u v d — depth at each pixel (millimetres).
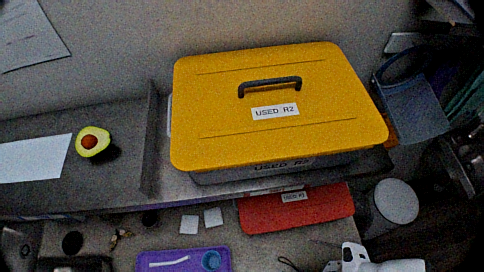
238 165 391
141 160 467
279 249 824
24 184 507
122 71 570
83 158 544
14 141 583
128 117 610
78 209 472
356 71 676
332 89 473
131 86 614
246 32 530
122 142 566
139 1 438
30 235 1024
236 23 508
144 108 626
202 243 847
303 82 487
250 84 443
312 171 501
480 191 908
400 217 1192
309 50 547
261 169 453
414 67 688
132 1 436
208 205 928
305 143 403
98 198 485
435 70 650
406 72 704
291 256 808
